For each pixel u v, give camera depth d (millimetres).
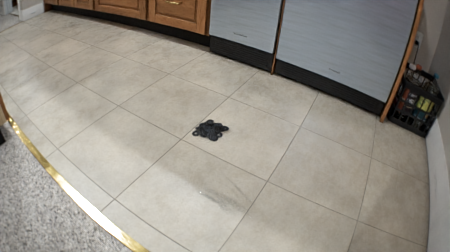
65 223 634
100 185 764
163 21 1556
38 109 1022
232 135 998
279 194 798
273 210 750
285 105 1177
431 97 954
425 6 1138
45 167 778
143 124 1008
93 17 2052
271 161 908
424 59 1312
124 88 1192
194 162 881
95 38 1662
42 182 730
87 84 1202
